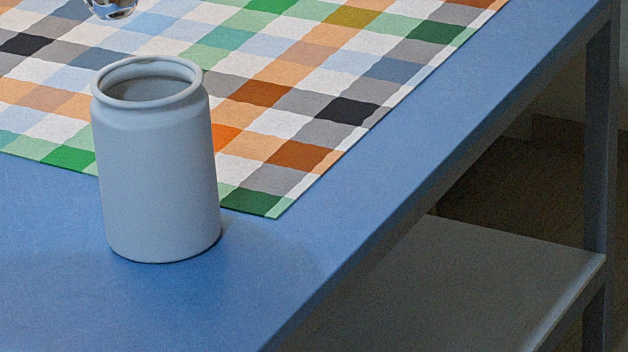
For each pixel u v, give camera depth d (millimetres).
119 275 2222
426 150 2445
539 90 2703
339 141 2473
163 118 2149
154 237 2214
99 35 2806
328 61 2684
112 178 2195
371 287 3080
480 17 2784
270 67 2678
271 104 2577
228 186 2385
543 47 2692
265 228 2297
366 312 3017
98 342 2102
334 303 2241
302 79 2638
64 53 2758
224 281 2197
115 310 2156
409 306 3025
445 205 3754
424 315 3000
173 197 2192
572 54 2794
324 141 2475
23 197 2399
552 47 2690
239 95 2606
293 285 2181
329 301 2228
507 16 2790
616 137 3053
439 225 3239
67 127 2552
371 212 2315
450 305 3021
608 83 2972
